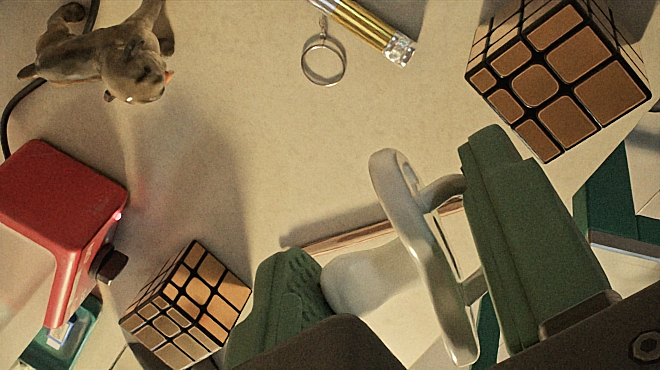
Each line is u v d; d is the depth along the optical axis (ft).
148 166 1.476
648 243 1.309
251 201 1.450
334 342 0.222
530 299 0.330
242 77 1.283
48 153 1.485
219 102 1.330
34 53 1.389
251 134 1.352
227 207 1.479
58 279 1.418
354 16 1.107
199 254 1.540
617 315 0.249
